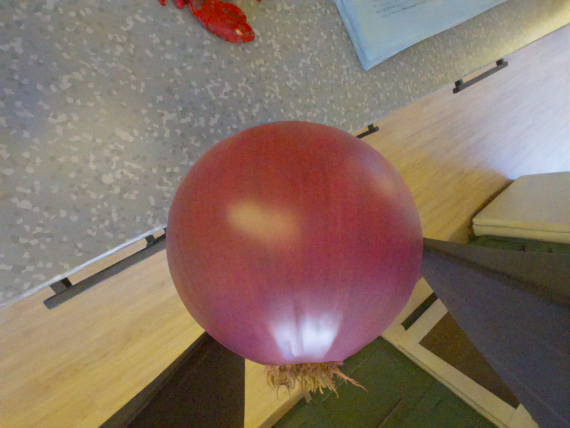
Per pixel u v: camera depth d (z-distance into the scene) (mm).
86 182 112
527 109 2013
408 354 1077
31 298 777
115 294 869
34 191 105
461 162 1668
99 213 114
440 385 909
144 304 907
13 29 101
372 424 900
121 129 117
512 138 1928
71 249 110
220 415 53
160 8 123
